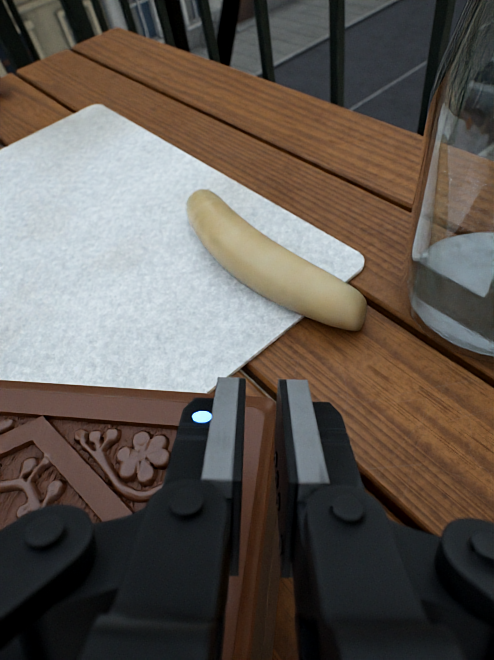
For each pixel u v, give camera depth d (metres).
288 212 0.304
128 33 0.585
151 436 0.140
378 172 0.321
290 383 0.103
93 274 0.294
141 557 0.058
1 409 0.152
